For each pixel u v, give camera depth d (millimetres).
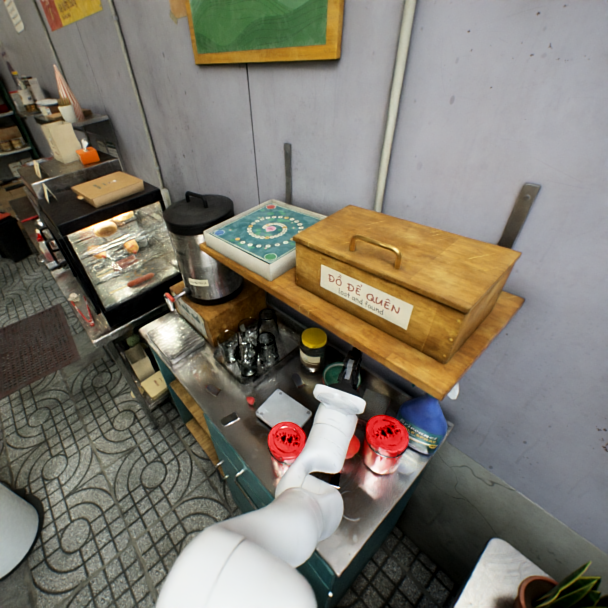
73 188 1209
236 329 1202
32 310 2887
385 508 726
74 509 1553
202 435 1674
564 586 489
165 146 1366
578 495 656
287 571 235
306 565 824
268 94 798
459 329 431
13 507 1380
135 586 1300
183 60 998
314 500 436
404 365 485
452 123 526
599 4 363
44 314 2811
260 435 894
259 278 704
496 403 705
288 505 384
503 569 668
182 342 1183
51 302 2948
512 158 487
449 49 485
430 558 1243
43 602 1298
